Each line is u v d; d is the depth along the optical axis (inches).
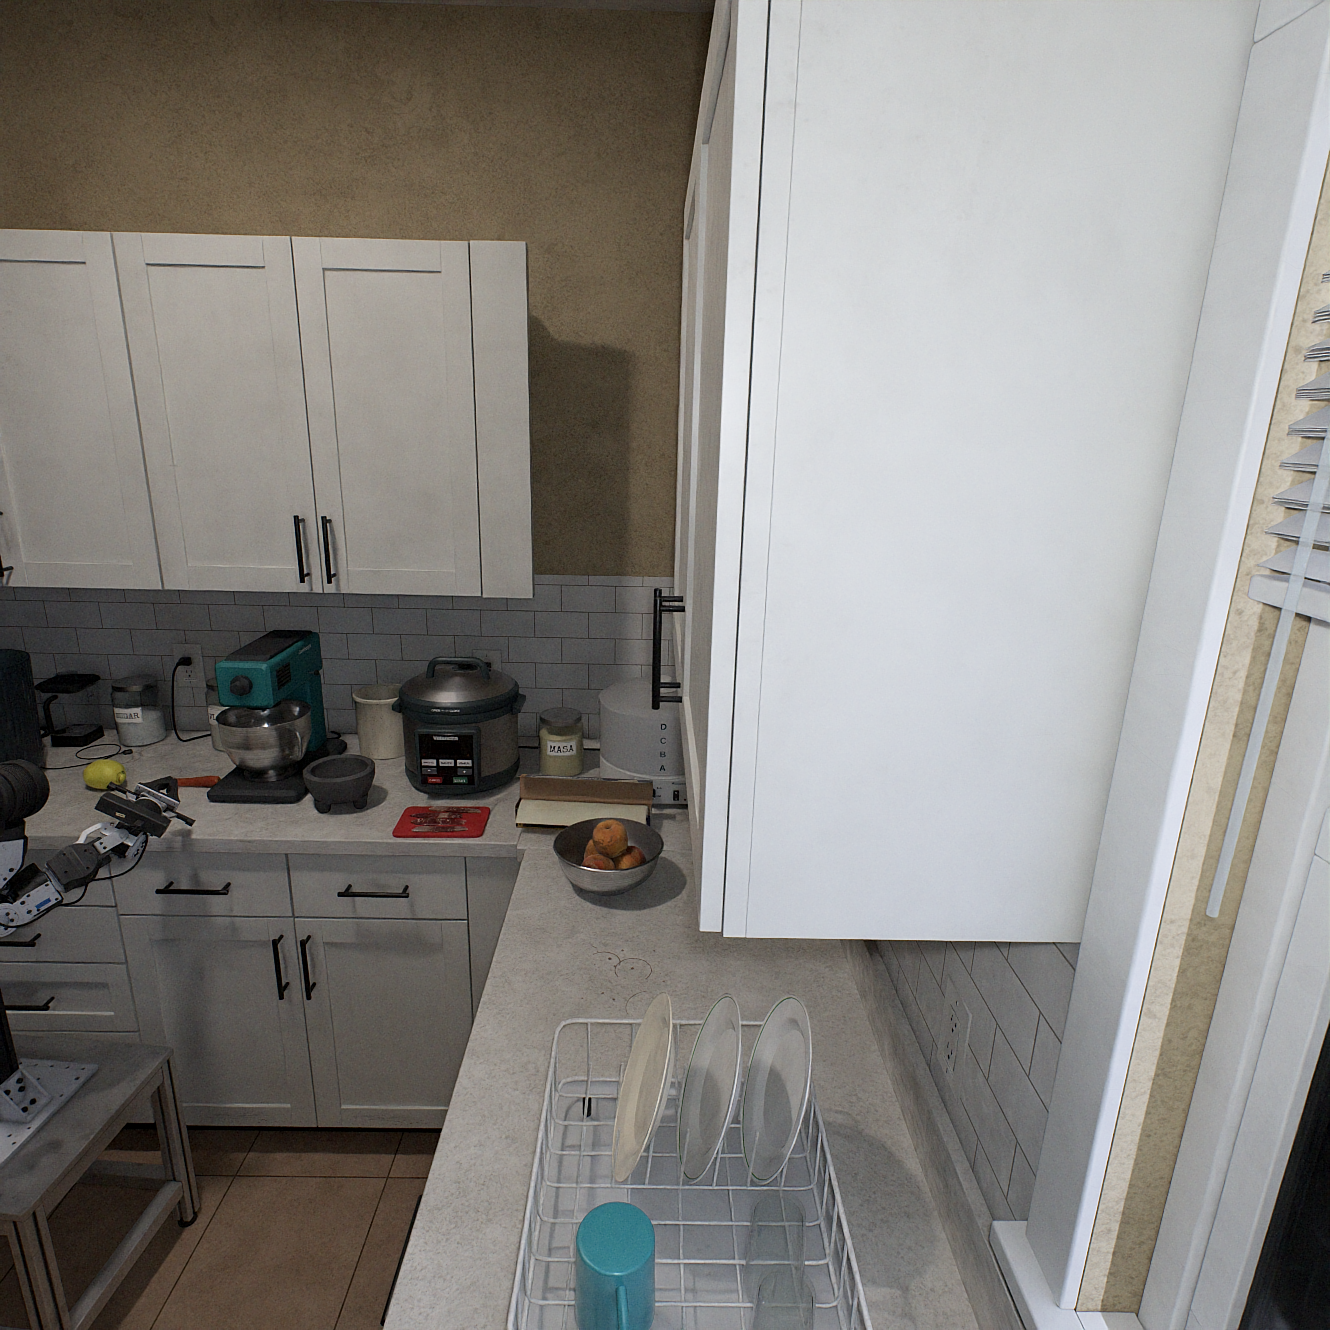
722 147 28.38
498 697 79.15
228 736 76.86
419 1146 84.27
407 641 92.49
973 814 26.31
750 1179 40.34
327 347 71.89
